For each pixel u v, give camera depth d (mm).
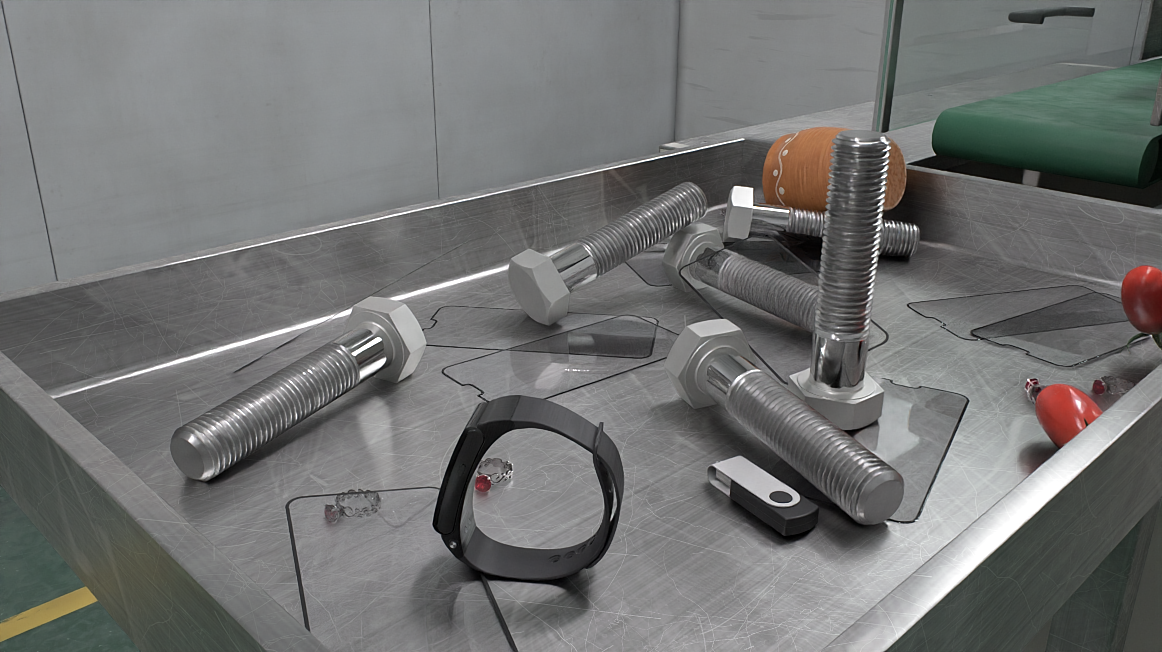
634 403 530
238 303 596
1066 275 729
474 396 536
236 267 589
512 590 379
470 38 3095
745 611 369
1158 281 571
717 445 487
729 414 518
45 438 377
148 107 2465
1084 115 918
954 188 776
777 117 3550
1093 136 846
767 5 3462
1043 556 348
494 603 370
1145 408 398
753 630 359
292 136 2760
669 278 698
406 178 3066
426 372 564
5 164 2275
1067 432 469
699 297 683
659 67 3741
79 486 359
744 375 488
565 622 362
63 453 363
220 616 282
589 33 3444
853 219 470
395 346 539
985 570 306
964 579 294
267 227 2780
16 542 1655
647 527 420
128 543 331
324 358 505
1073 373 570
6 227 2312
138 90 2438
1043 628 854
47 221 2371
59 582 1556
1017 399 538
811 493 446
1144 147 817
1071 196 717
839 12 3274
